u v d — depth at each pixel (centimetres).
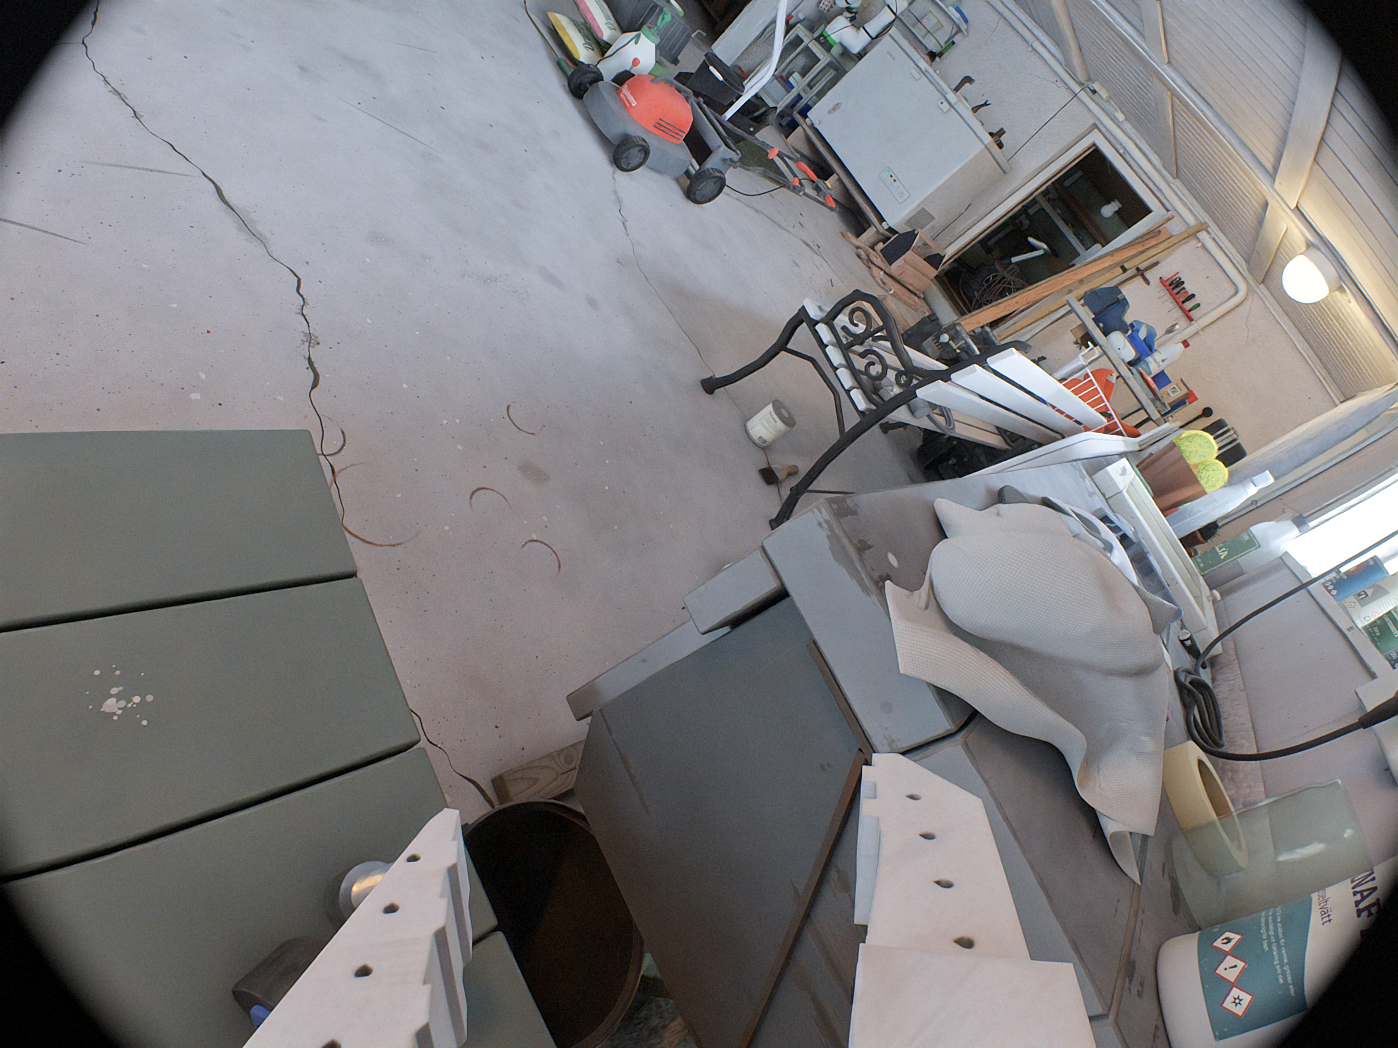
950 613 34.2
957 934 6.6
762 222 339.5
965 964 5.1
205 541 33.0
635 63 251.1
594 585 127.8
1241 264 412.4
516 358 147.4
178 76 119.1
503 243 167.8
